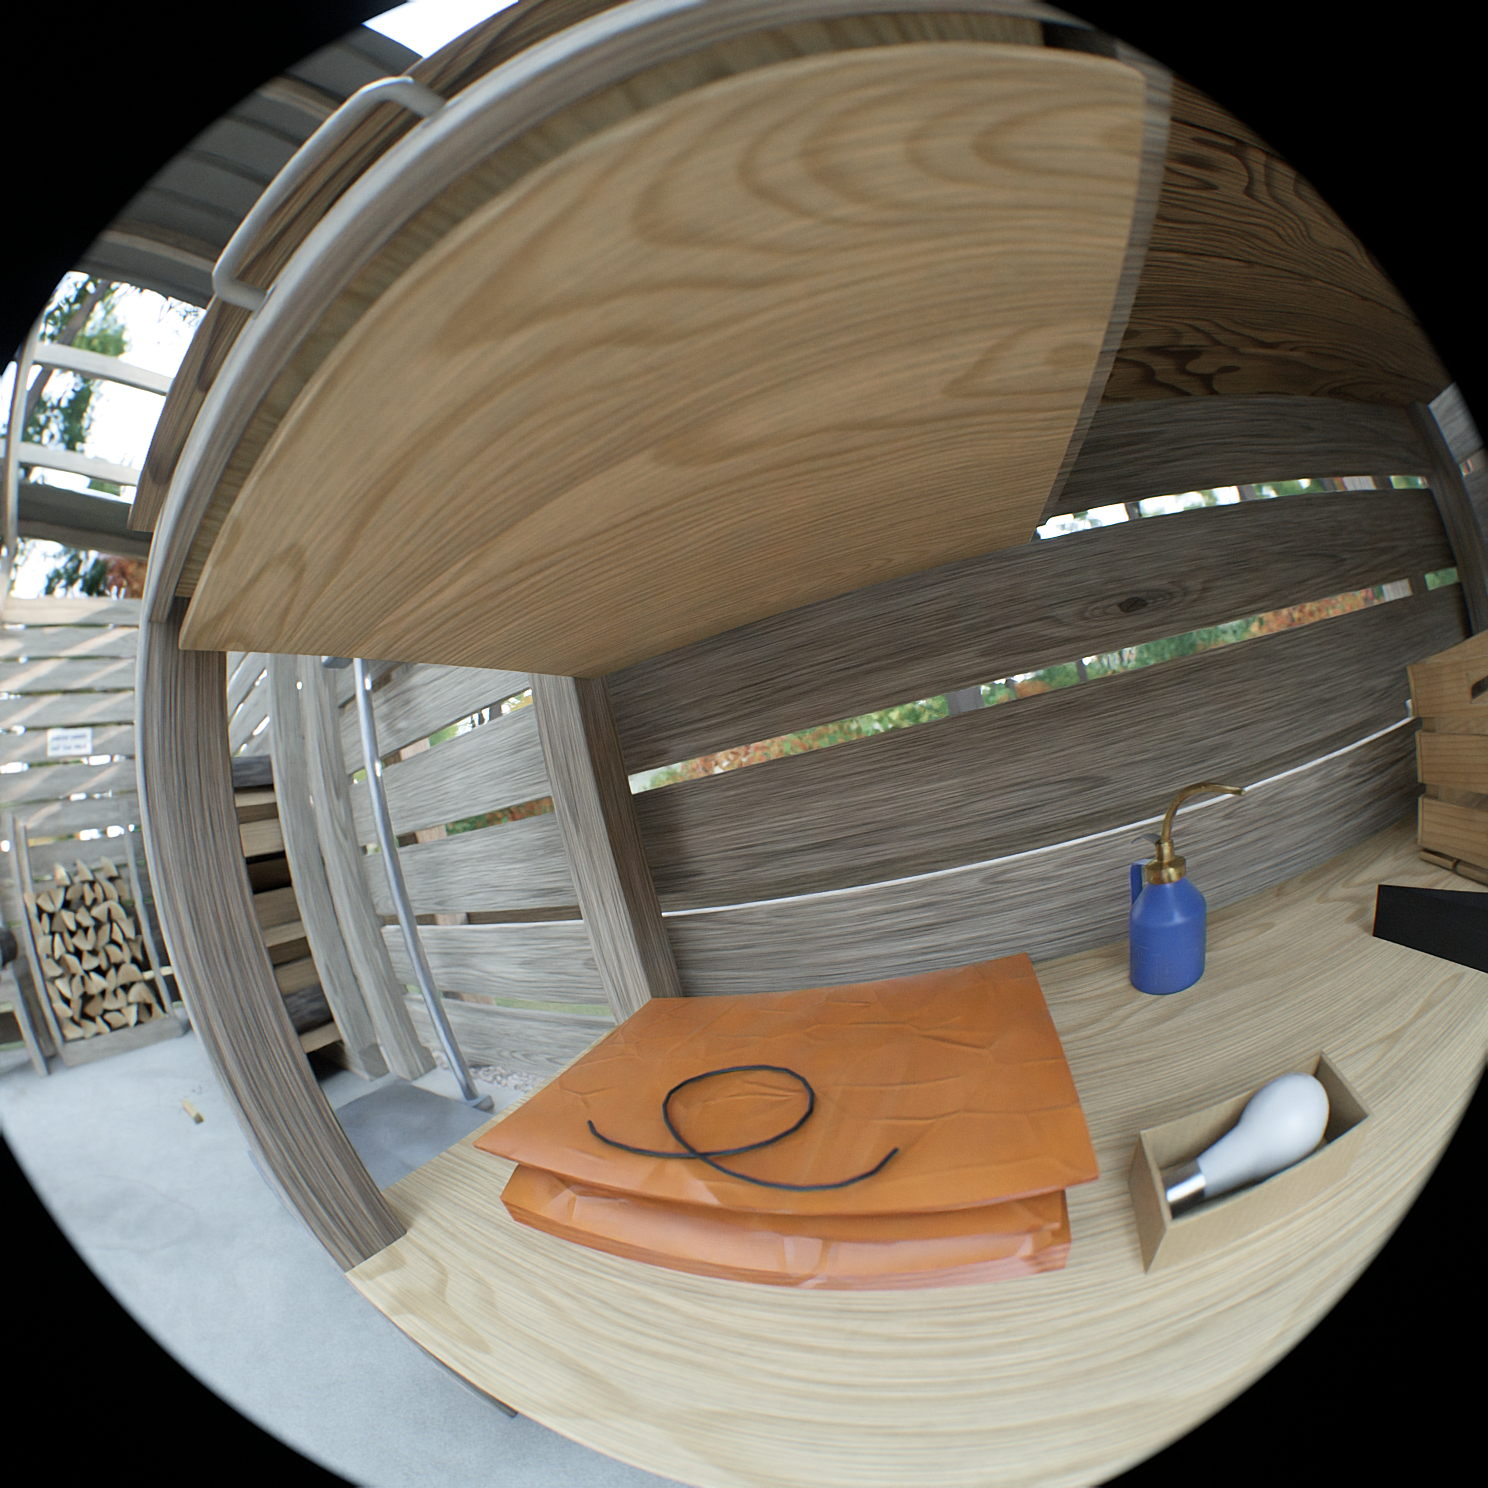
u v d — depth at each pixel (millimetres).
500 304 105
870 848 576
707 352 153
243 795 876
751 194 83
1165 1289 72
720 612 484
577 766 591
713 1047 342
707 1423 82
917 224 93
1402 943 121
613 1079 314
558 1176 228
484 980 847
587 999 749
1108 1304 85
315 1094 210
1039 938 503
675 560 343
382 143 61
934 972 377
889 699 560
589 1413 84
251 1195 372
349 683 984
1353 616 289
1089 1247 127
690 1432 76
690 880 665
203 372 123
